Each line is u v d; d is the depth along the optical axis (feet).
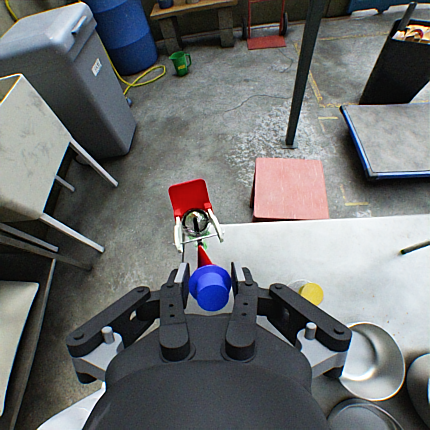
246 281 0.451
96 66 3.606
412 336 1.098
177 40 6.757
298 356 0.252
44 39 2.655
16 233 3.522
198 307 1.374
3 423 2.327
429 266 1.234
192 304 1.387
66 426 0.626
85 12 3.138
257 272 1.411
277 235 1.491
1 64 2.823
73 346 0.265
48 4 4.691
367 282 1.267
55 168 3.042
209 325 0.325
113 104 4.350
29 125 2.531
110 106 4.231
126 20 5.543
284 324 0.401
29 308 2.849
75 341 0.273
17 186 2.388
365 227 1.412
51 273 3.155
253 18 7.225
